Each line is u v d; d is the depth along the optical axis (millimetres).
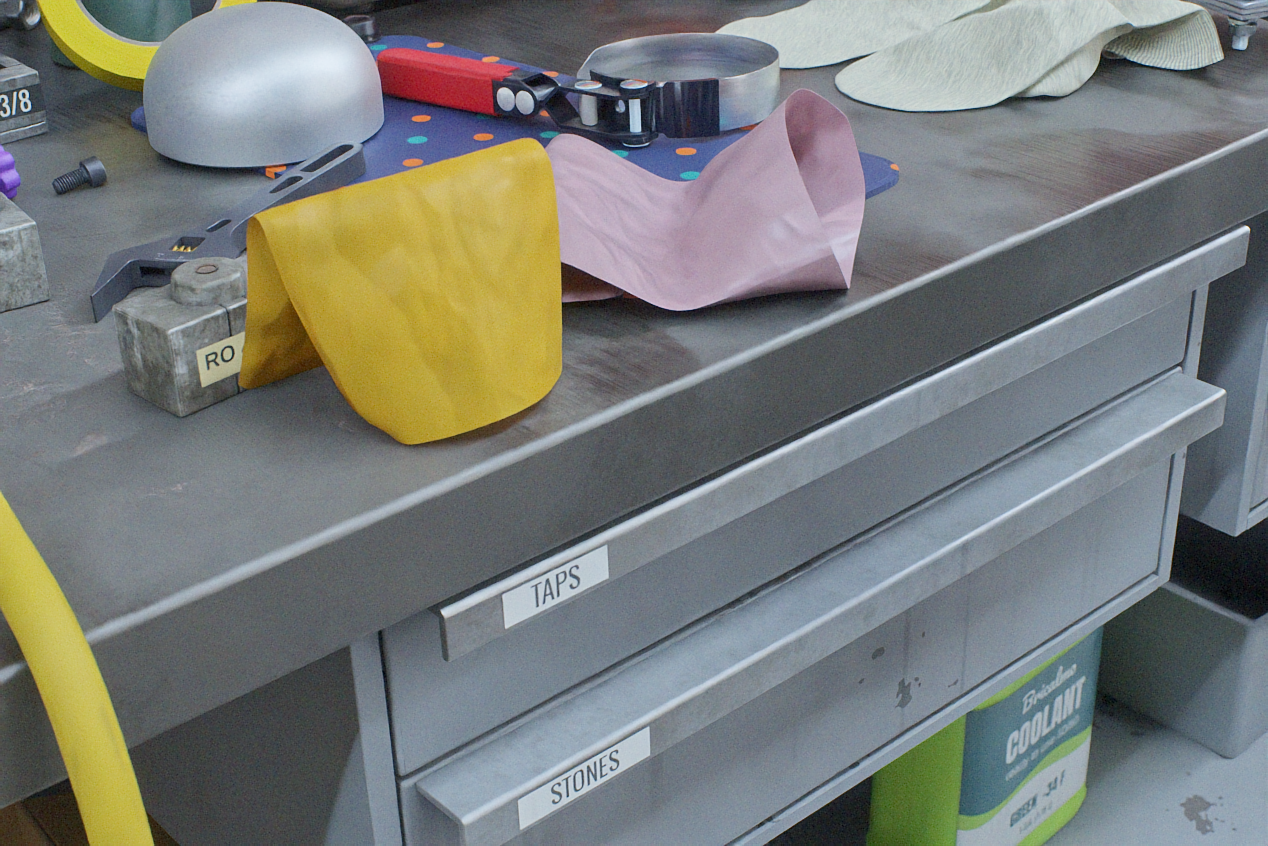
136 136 894
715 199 707
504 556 612
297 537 556
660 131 850
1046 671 1311
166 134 843
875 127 875
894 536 806
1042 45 895
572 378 646
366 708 636
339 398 637
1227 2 958
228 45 831
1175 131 859
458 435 611
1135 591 995
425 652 646
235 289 632
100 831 496
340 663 631
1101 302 810
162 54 848
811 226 675
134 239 774
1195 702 1505
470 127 881
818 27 1010
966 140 855
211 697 549
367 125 862
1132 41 965
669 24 1042
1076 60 900
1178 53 945
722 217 699
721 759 789
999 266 747
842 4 1043
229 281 629
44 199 820
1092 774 1490
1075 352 867
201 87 826
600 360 658
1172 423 894
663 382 641
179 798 819
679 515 666
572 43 1014
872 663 842
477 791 660
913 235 754
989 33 913
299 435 614
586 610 695
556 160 765
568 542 639
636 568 661
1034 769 1352
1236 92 908
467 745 682
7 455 607
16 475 595
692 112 845
